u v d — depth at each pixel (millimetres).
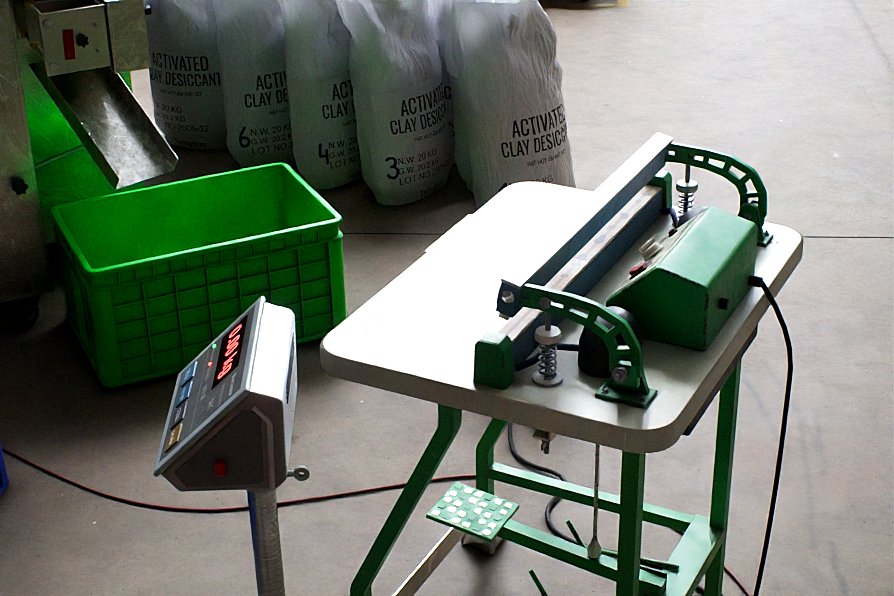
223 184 3649
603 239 2173
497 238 2304
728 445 2400
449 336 2018
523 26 3869
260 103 4365
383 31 4000
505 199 2442
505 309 1873
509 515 2431
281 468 1756
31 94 3614
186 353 3353
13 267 3460
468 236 2309
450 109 4398
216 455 1742
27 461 3048
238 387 1722
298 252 3360
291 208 3692
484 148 3931
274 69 4342
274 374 1758
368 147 4146
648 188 2342
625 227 2220
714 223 2074
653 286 1957
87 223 3534
